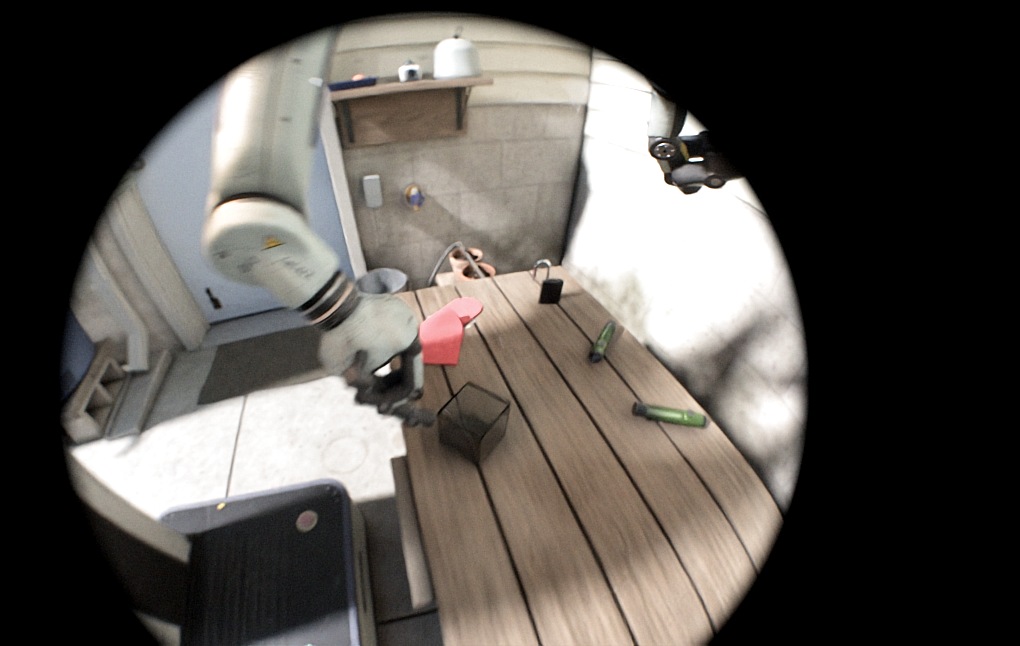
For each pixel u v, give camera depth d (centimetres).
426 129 122.6
